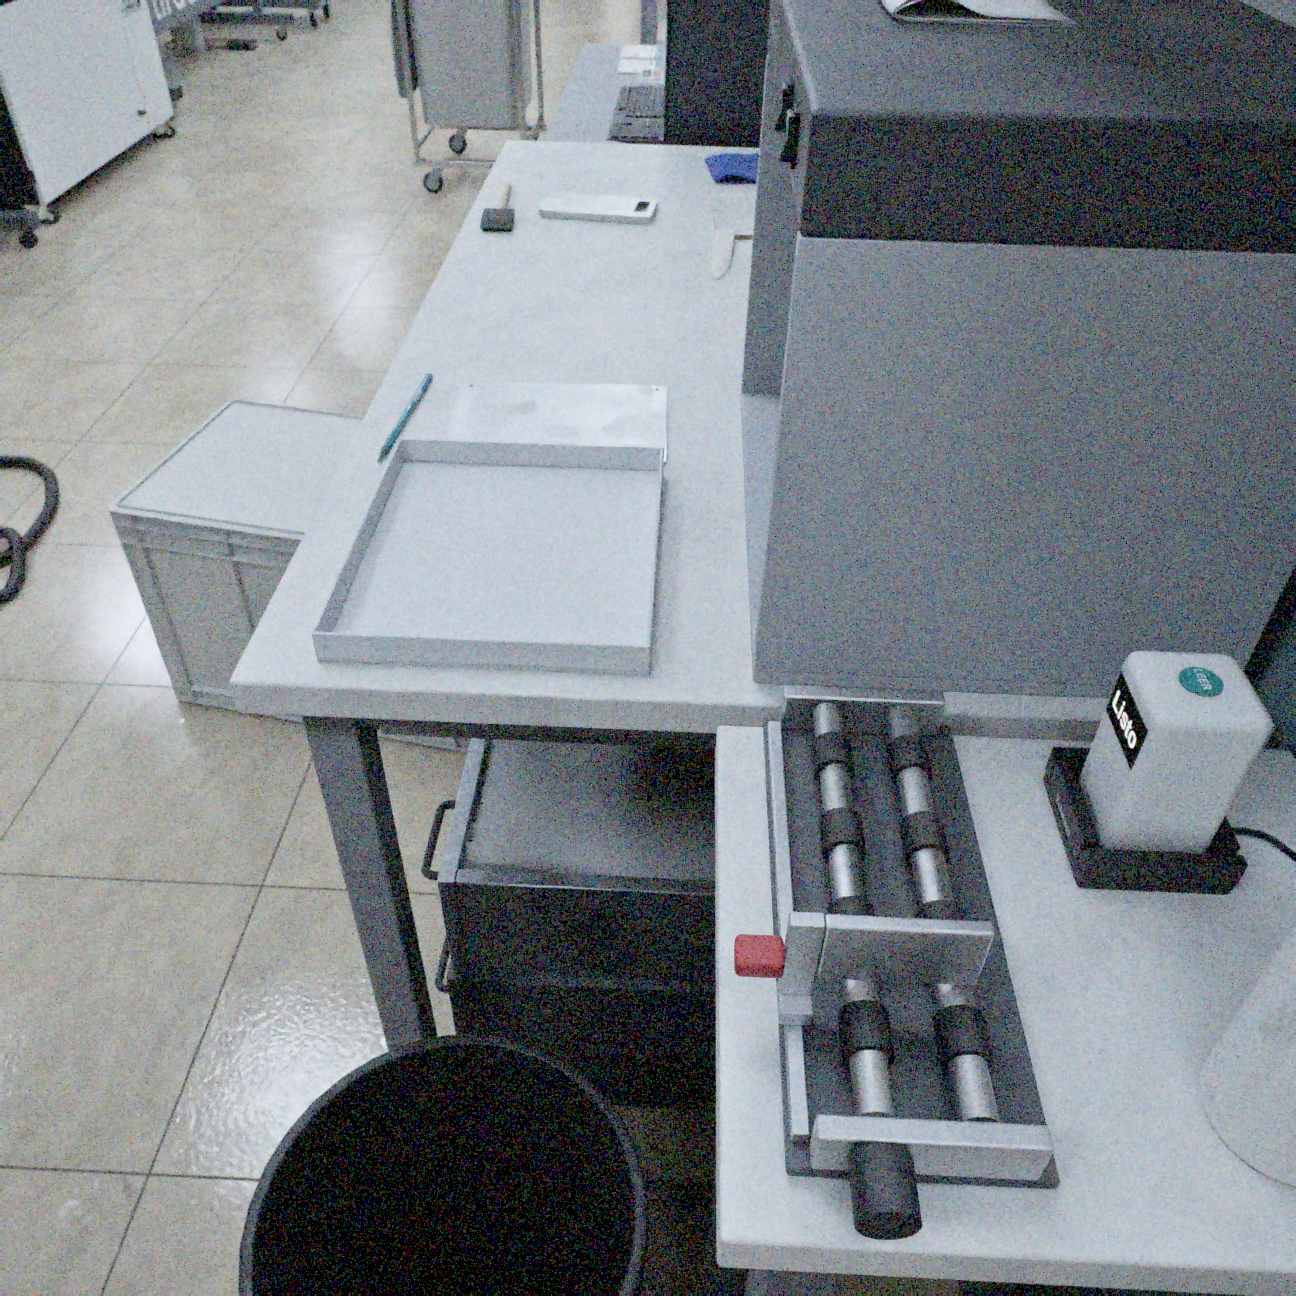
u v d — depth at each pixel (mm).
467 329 1174
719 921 593
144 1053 1492
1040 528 651
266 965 1602
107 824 1802
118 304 3424
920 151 519
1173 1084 524
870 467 629
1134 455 617
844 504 646
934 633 705
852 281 560
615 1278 1014
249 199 4211
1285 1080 457
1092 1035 543
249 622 1847
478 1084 985
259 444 1923
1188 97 537
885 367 589
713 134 1765
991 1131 463
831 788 617
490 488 921
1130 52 615
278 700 742
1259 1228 473
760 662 727
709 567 844
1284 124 505
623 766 1203
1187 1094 520
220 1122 1420
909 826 596
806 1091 498
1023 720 724
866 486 637
